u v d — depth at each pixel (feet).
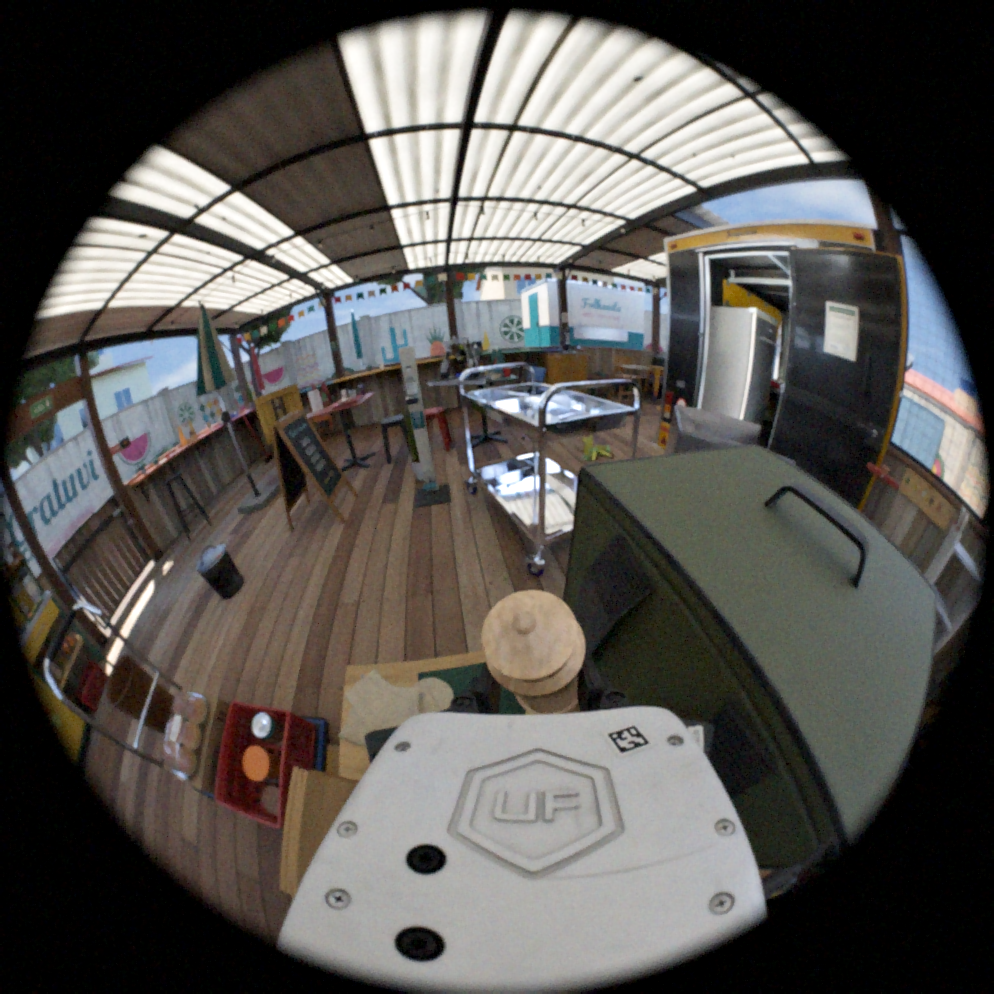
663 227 6.056
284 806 0.943
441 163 3.346
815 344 2.297
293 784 0.473
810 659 0.249
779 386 7.319
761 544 0.543
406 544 5.621
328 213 4.368
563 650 0.352
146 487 4.905
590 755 0.173
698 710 0.431
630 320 20.091
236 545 5.889
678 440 3.796
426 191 4.682
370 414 14.746
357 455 10.611
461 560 5.123
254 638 3.480
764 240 2.196
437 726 0.236
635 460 1.018
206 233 1.871
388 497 7.367
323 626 3.873
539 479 3.572
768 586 0.430
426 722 0.243
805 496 0.505
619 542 0.755
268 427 9.695
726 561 0.525
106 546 2.755
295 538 6.038
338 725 2.499
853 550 0.395
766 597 0.409
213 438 9.180
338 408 7.607
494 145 2.802
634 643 0.750
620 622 0.838
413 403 5.492
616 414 3.662
